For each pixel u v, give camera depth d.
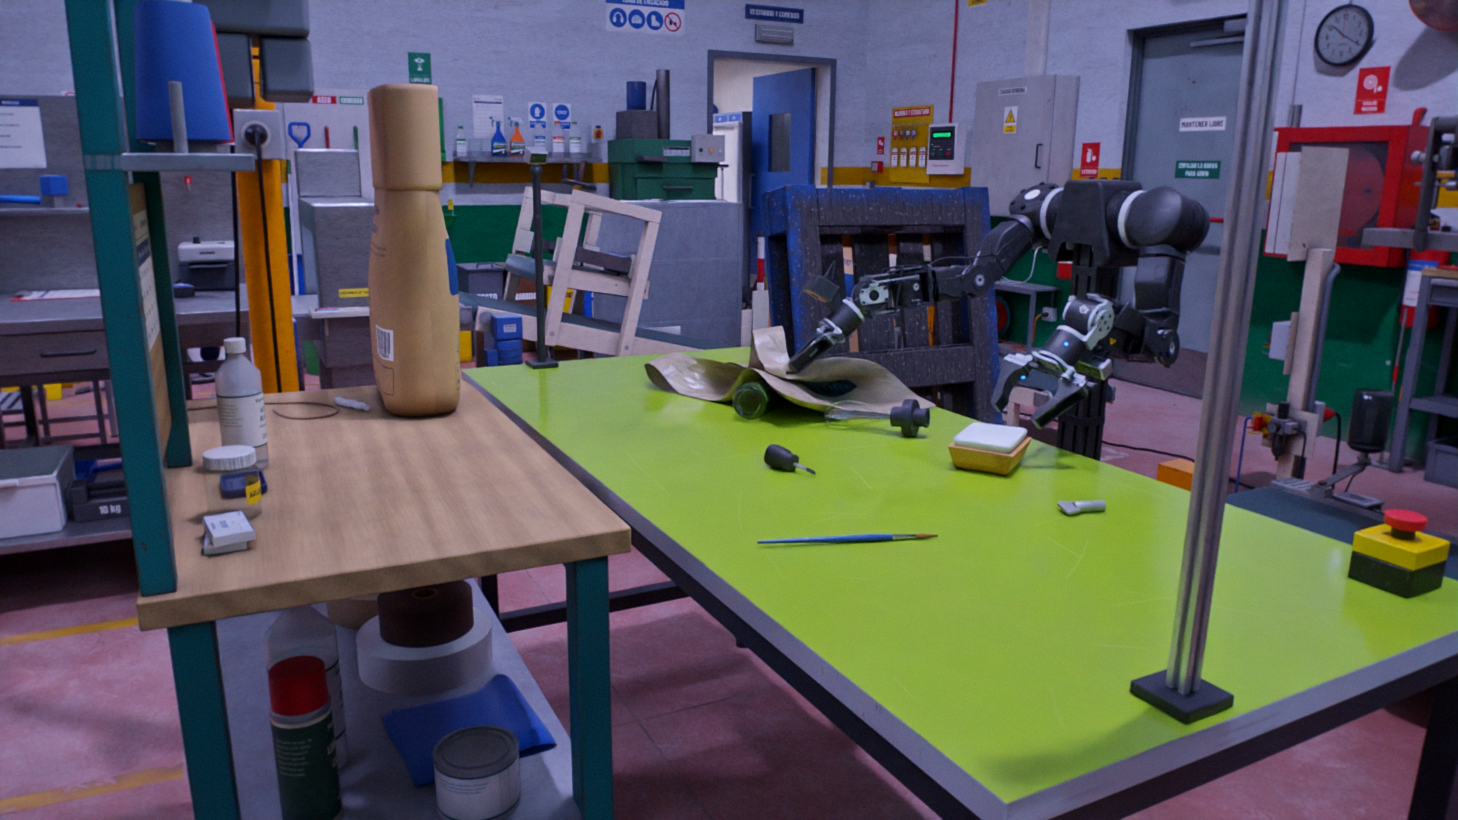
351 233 3.616
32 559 3.148
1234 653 0.914
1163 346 1.628
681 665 2.543
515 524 1.090
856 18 7.938
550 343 4.115
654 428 1.697
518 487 1.217
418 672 1.414
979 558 1.138
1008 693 0.841
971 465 1.468
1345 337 4.738
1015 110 6.297
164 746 2.141
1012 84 6.300
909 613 0.994
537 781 1.224
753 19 7.545
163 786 2.000
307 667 1.091
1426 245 2.308
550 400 1.893
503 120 6.873
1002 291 6.888
